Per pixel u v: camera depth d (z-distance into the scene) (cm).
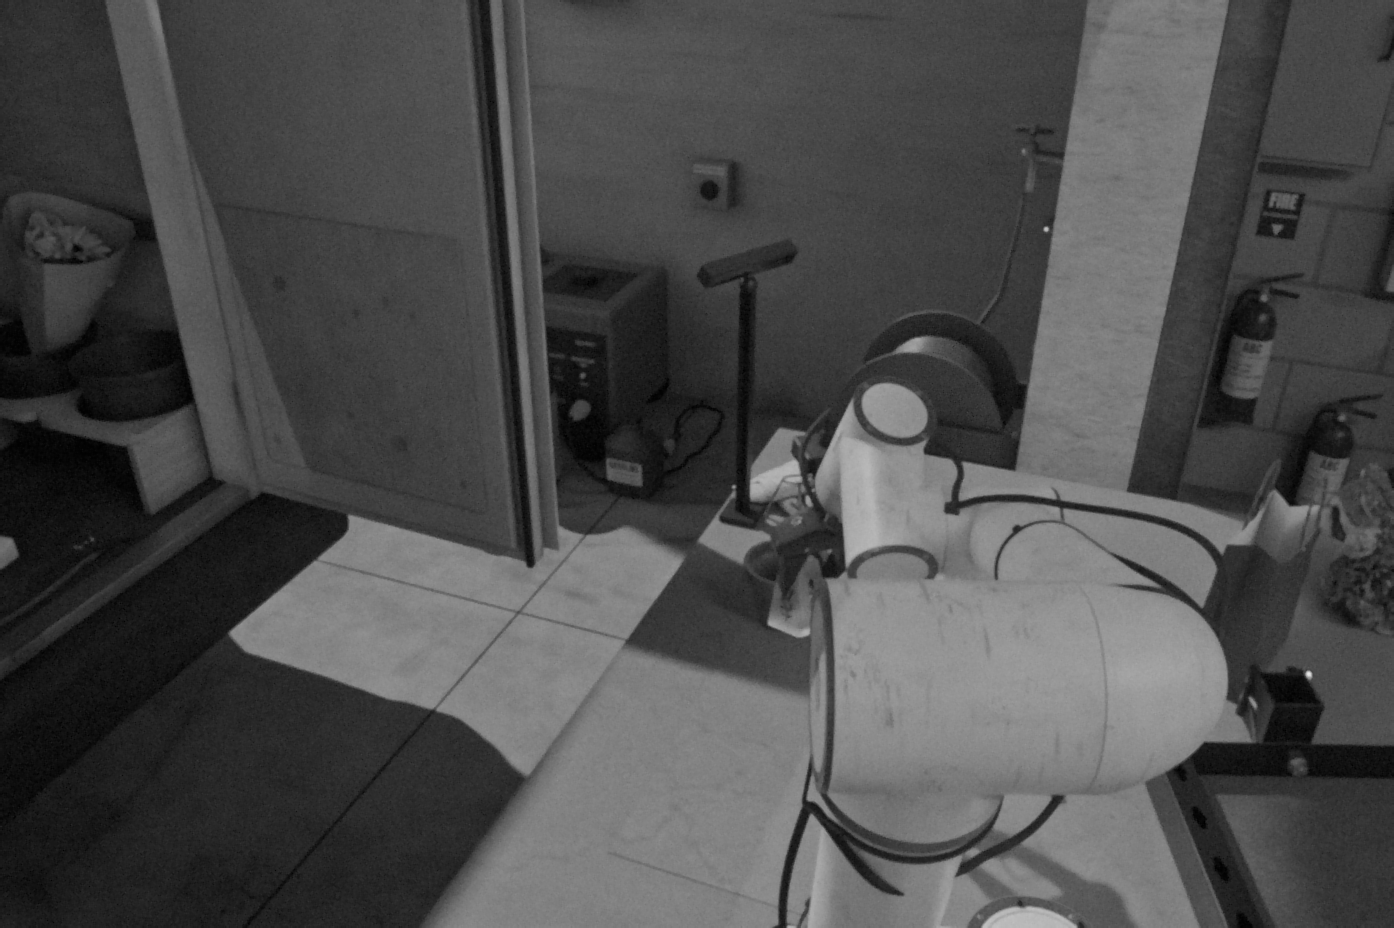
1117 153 177.2
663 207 363.7
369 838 221.8
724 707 143.3
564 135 364.6
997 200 324.0
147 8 184.8
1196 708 57.9
